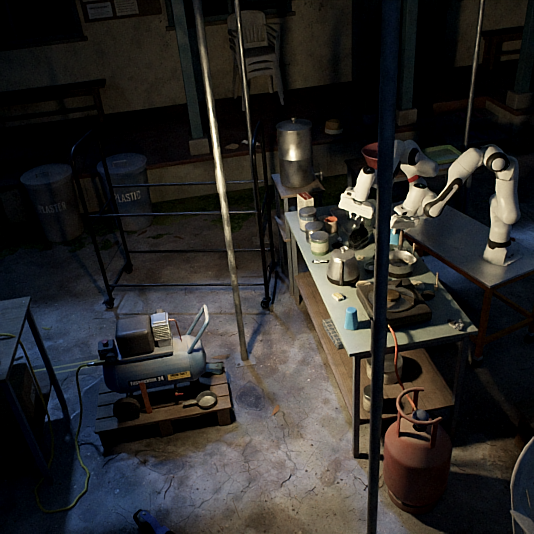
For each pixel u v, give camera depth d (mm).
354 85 7275
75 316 4255
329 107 6605
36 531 2773
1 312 2977
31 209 5628
